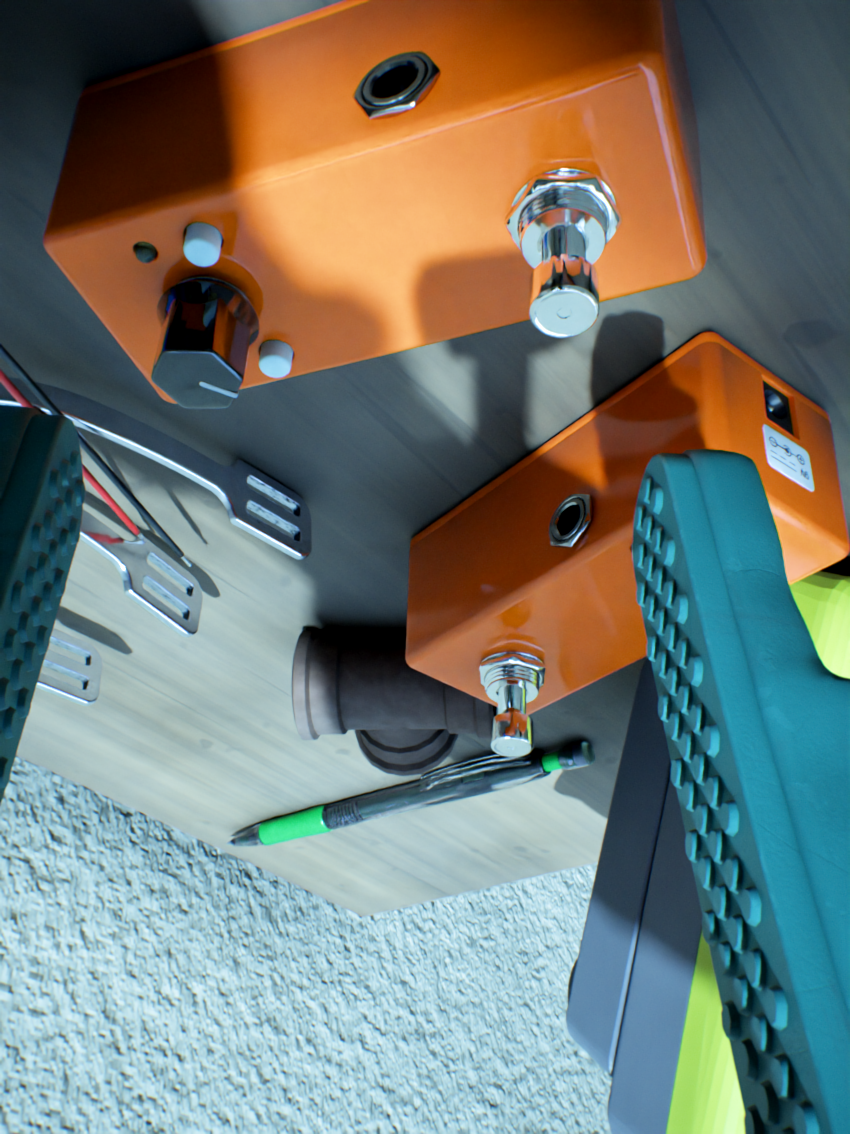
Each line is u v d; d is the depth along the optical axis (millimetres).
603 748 383
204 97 188
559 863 458
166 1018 450
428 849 454
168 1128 437
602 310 237
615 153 167
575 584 248
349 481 282
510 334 243
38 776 439
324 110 175
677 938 280
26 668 124
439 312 191
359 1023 528
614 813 313
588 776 399
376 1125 518
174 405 265
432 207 175
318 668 320
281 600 324
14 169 219
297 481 283
